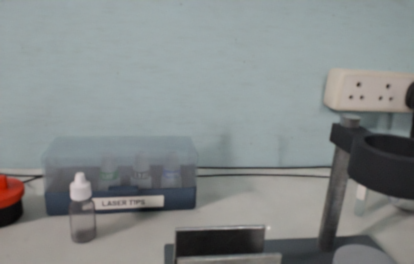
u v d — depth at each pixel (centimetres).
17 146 49.0
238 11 47.6
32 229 34.1
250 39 49.1
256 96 52.1
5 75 45.6
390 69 54.1
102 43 46.2
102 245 32.4
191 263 20.5
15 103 47.0
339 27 50.6
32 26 44.2
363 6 50.1
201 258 20.6
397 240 36.0
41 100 47.4
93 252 31.4
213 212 39.4
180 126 51.8
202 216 38.4
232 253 24.7
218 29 48.0
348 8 49.8
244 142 54.3
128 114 50.0
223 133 53.3
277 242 32.2
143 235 34.4
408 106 52.0
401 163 19.7
